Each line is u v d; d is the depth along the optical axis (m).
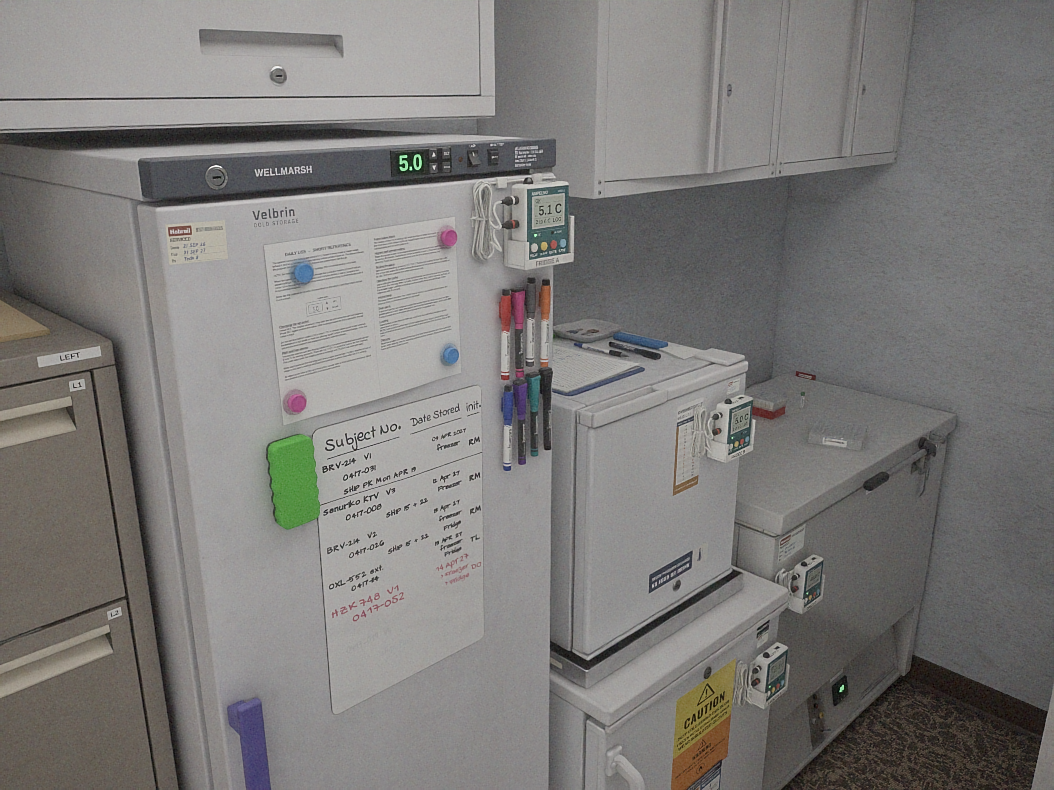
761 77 2.075
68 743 1.144
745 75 2.016
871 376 2.862
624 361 1.801
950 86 2.509
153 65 1.102
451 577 1.359
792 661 2.278
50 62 1.025
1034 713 2.725
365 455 1.194
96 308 1.119
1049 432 2.524
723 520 1.918
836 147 2.396
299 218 1.050
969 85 2.474
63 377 1.040
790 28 2.122
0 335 1.063
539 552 1.492
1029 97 2.378
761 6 2.009
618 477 1.623
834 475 2.237
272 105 1.219
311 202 1.056
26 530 1.049
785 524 2.046
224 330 1.017
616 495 1.631
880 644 2.840
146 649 1.188
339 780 1.296
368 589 1.250
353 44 1.283
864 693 2.780
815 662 2.381
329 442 1.149
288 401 1.087
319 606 1.199
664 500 1.744
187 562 1.094
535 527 1.471
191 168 0.950
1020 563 2.660
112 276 1.058
